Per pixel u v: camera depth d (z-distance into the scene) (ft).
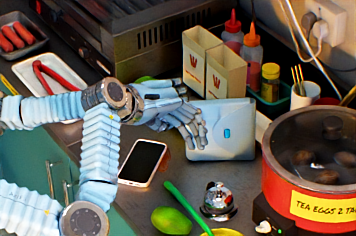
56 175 7.890
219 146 6.723
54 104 6.331
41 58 8.002
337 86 6.843
